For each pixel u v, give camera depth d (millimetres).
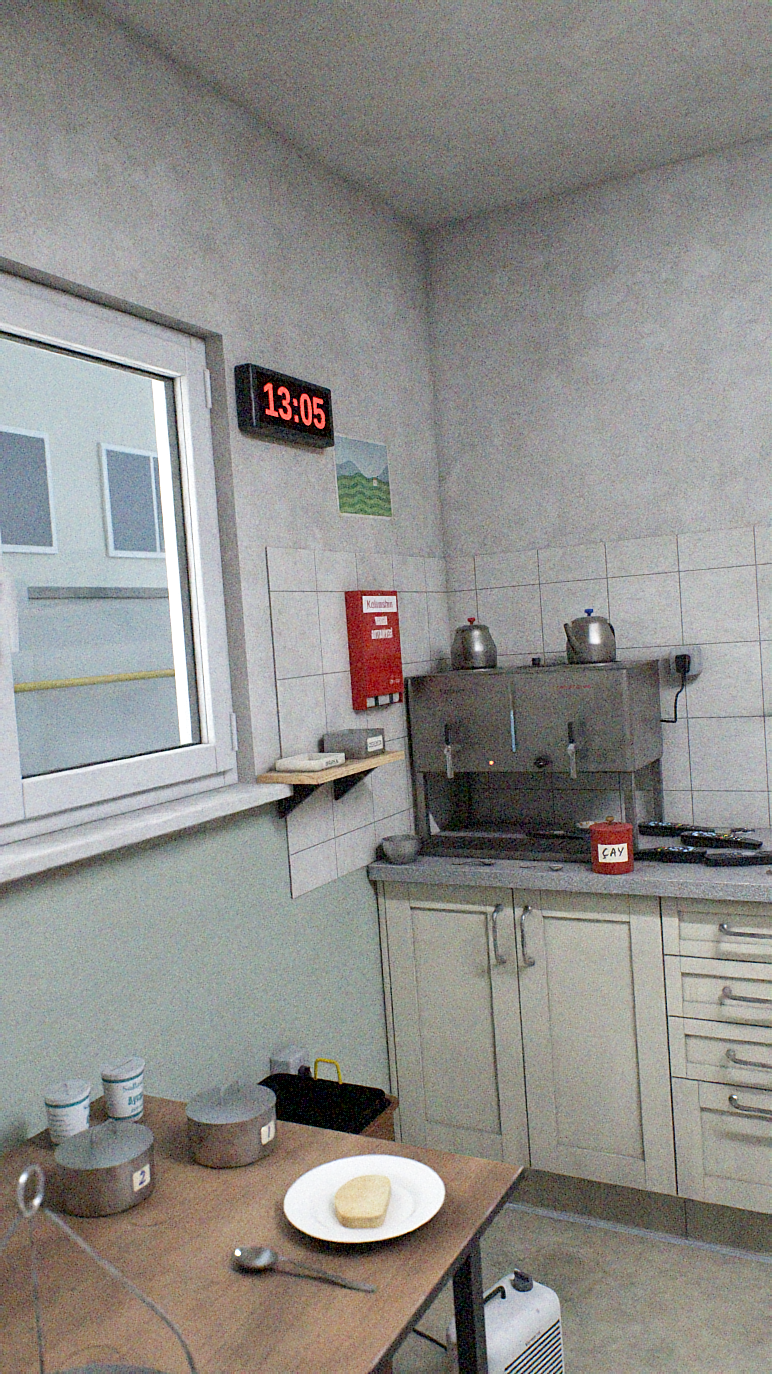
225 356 2272
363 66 2226
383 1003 2765
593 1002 2500
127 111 2028
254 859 2290
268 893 2331
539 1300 1985
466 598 3177
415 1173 1429
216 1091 1606
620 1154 2495
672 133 2636
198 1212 1400
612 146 2685
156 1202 1433
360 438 2778
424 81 2304
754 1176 2351
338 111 2409
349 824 2640
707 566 2839
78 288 1920
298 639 2470
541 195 2962
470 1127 2679
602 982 2486
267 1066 2301
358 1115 2139
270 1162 1521
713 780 2871
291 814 2415
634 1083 2467
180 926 2066
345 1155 1527
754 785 2822
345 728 2642
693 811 2903
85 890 1848
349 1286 1214
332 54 2172
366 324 2835
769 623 2774
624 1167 2485
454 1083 2691
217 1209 1405
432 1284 1212
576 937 2509
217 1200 1427
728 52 2272
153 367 2113
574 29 2142
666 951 2401
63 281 1879
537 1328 1946
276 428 2353
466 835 3004
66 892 1809
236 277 2320
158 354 2114
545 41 2179
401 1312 1165
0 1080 1670
